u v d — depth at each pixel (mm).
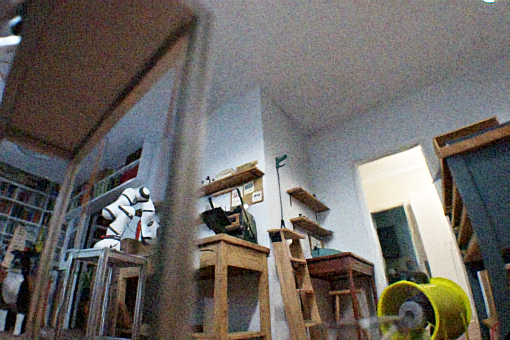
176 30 609
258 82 3103
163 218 334
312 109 3539
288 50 2734
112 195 4130
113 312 2238
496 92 2647
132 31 602
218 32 2528
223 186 2713
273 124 3115
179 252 306
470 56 2753
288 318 1801
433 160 2818
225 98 3311
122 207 1993
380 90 3256
